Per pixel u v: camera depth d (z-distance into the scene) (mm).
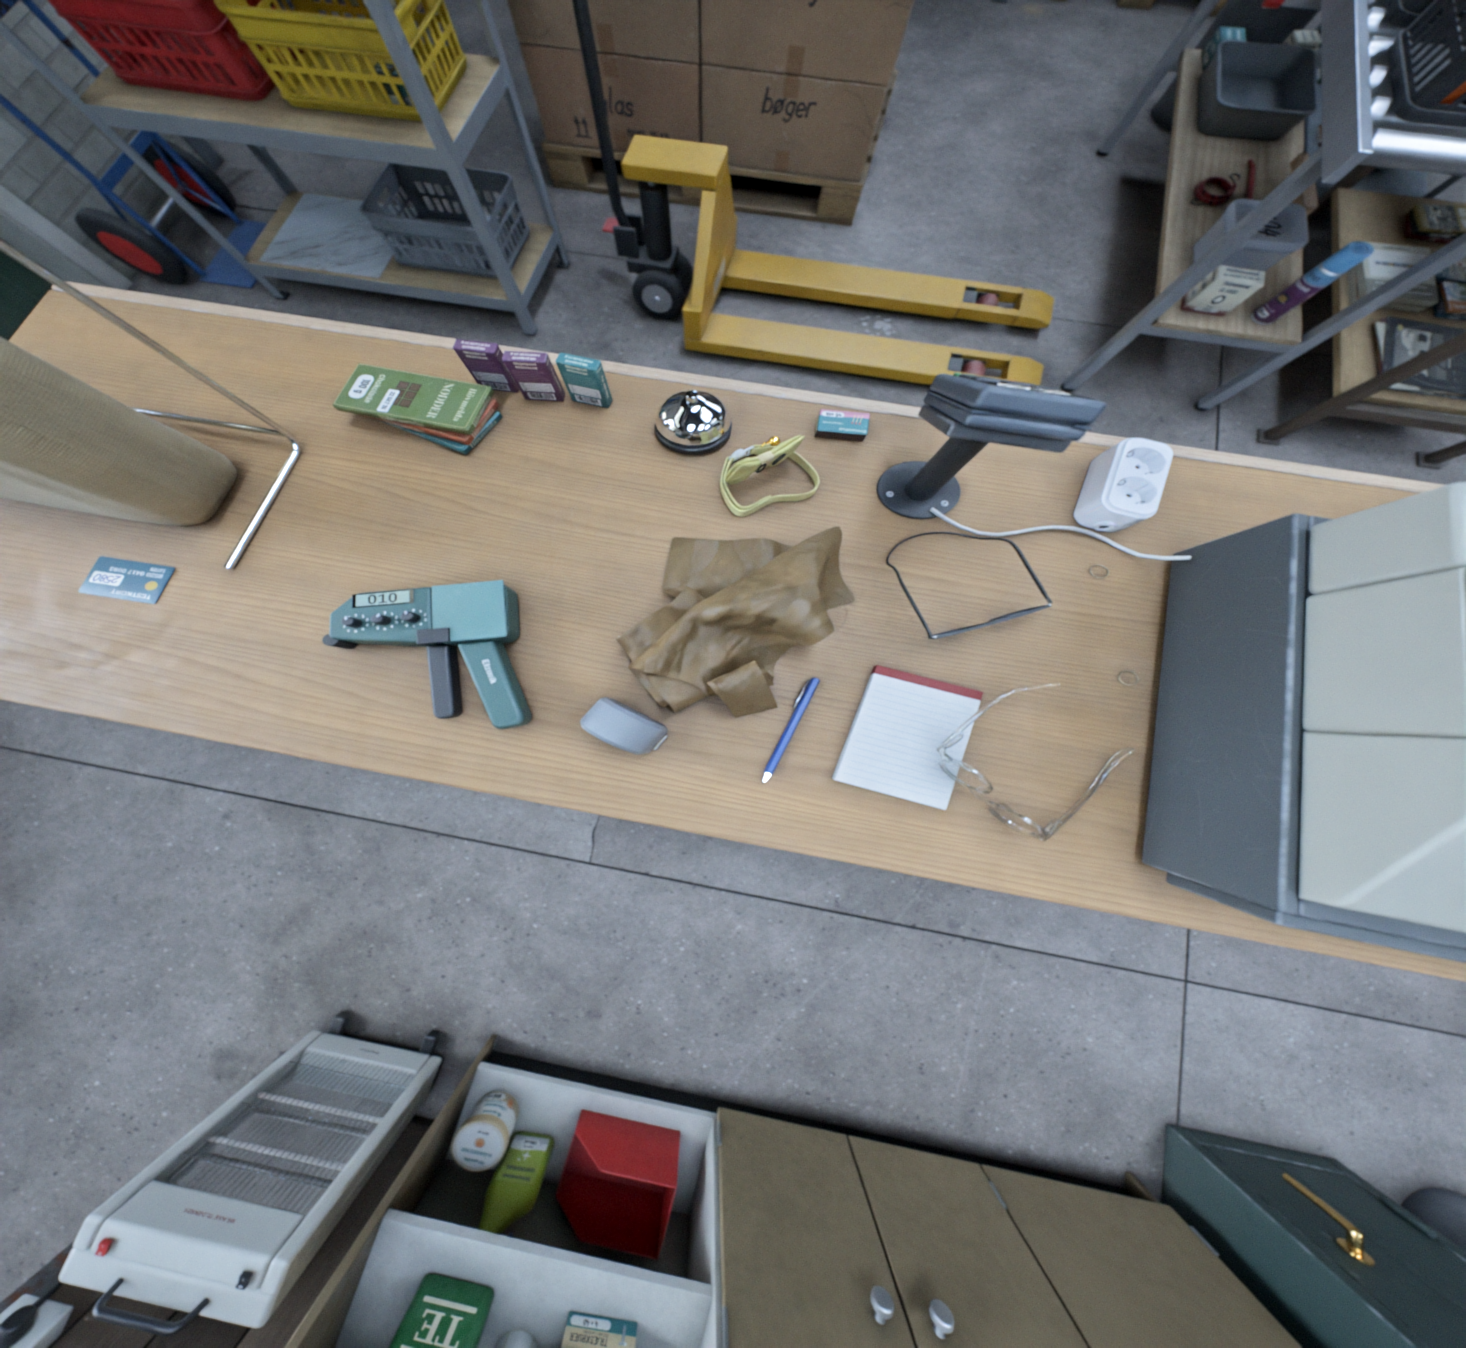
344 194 1825
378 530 490
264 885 1245
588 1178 1003
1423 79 834
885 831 419
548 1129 1031
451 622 428
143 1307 730
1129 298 1692
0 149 1391
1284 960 1195
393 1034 1164
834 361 1539
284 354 543
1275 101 1502
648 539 486
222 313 558
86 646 462
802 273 1618
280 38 1021
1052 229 1770
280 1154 870
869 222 1781
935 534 487
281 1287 710
